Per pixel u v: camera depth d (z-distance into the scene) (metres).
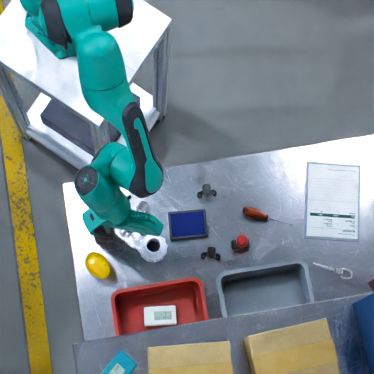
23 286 3.607
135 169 2.298
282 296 2.708
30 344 3.562
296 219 2.761
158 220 2.474
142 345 2.168
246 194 2.771
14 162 3.707
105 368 2.141
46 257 3.633
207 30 3.854
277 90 3.811
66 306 3.597
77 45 2.167
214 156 3.743
